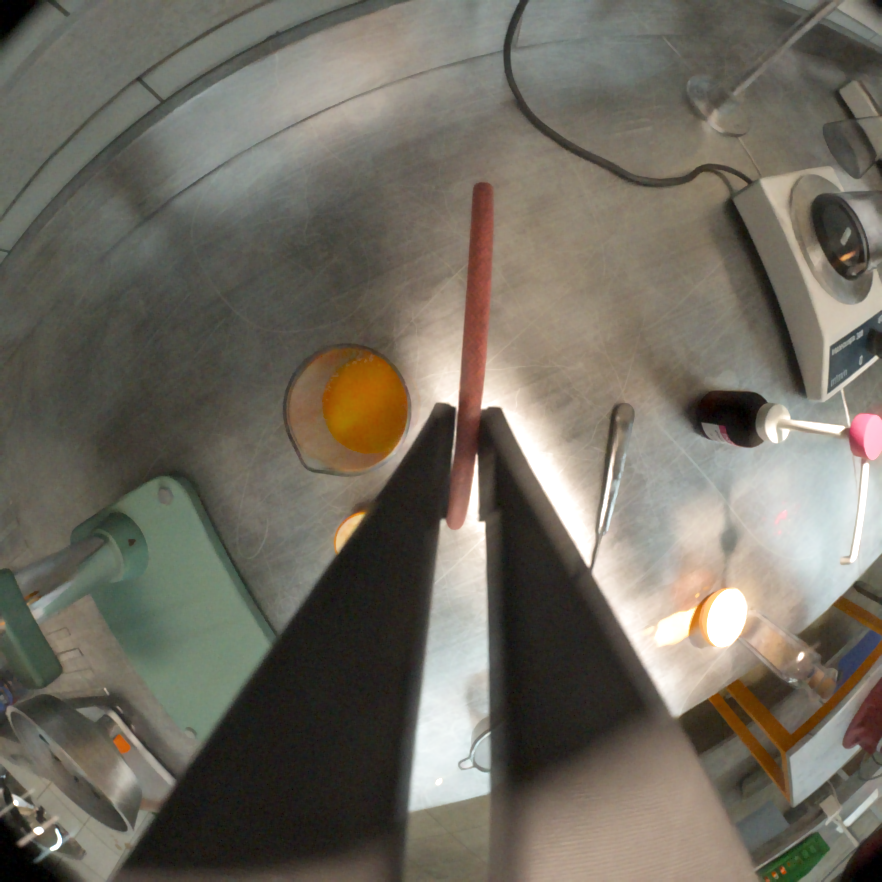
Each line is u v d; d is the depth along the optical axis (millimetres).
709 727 1366
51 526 331
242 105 242
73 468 326
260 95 242
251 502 331
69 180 202
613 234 315
